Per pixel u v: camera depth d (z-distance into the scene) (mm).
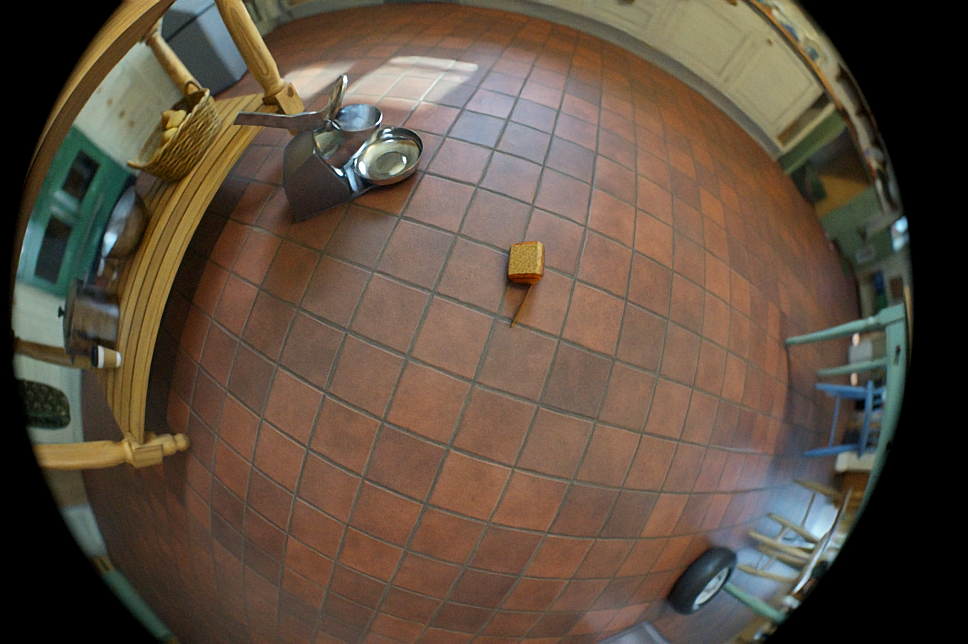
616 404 557
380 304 606
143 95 475
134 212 339
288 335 586
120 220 355
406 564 460
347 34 953
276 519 469
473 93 777
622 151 733
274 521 467
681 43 696
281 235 647
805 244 721
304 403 551
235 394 546
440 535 485
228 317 592
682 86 929
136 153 673
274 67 409
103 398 468
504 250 638
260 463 507
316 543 461
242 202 678
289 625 336
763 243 685
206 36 473
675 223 674
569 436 542
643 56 960
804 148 565
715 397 552
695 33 571
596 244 647
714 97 888
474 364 579
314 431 536
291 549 447
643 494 498
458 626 398
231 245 642
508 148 714
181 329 579
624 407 555
